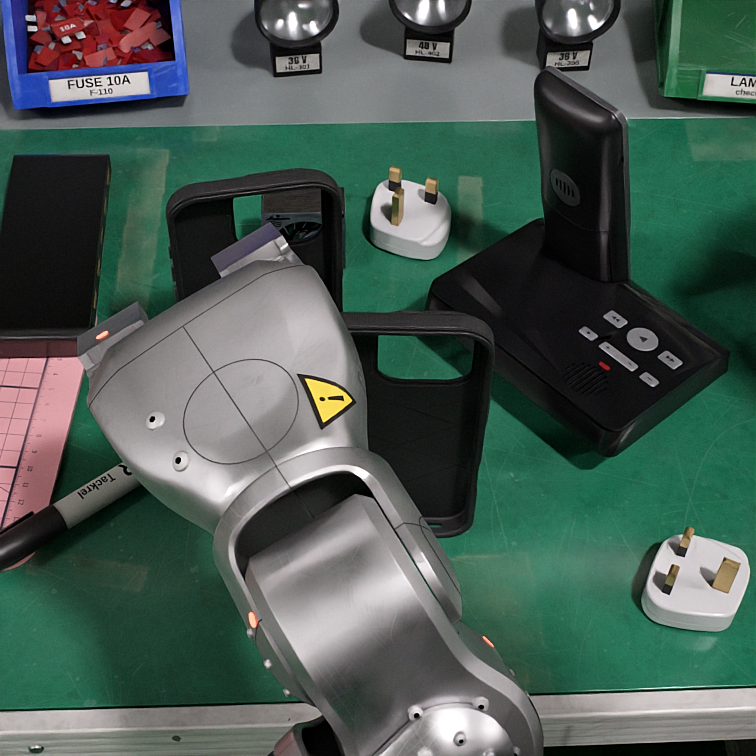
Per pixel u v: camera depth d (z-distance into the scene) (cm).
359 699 38.3
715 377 72.0
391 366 74.6
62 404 72.4
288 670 38.6
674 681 63.8
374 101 87.6
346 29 91.9
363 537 38.4
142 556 67.3
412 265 79.1
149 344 45.4
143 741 62.8
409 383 60.2
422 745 38.7
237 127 85.8
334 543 38.6
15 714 62.2
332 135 85.5
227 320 44.9
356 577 37.9
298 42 85.9
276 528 43.0
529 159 84.5
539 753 40.4
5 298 74.2
